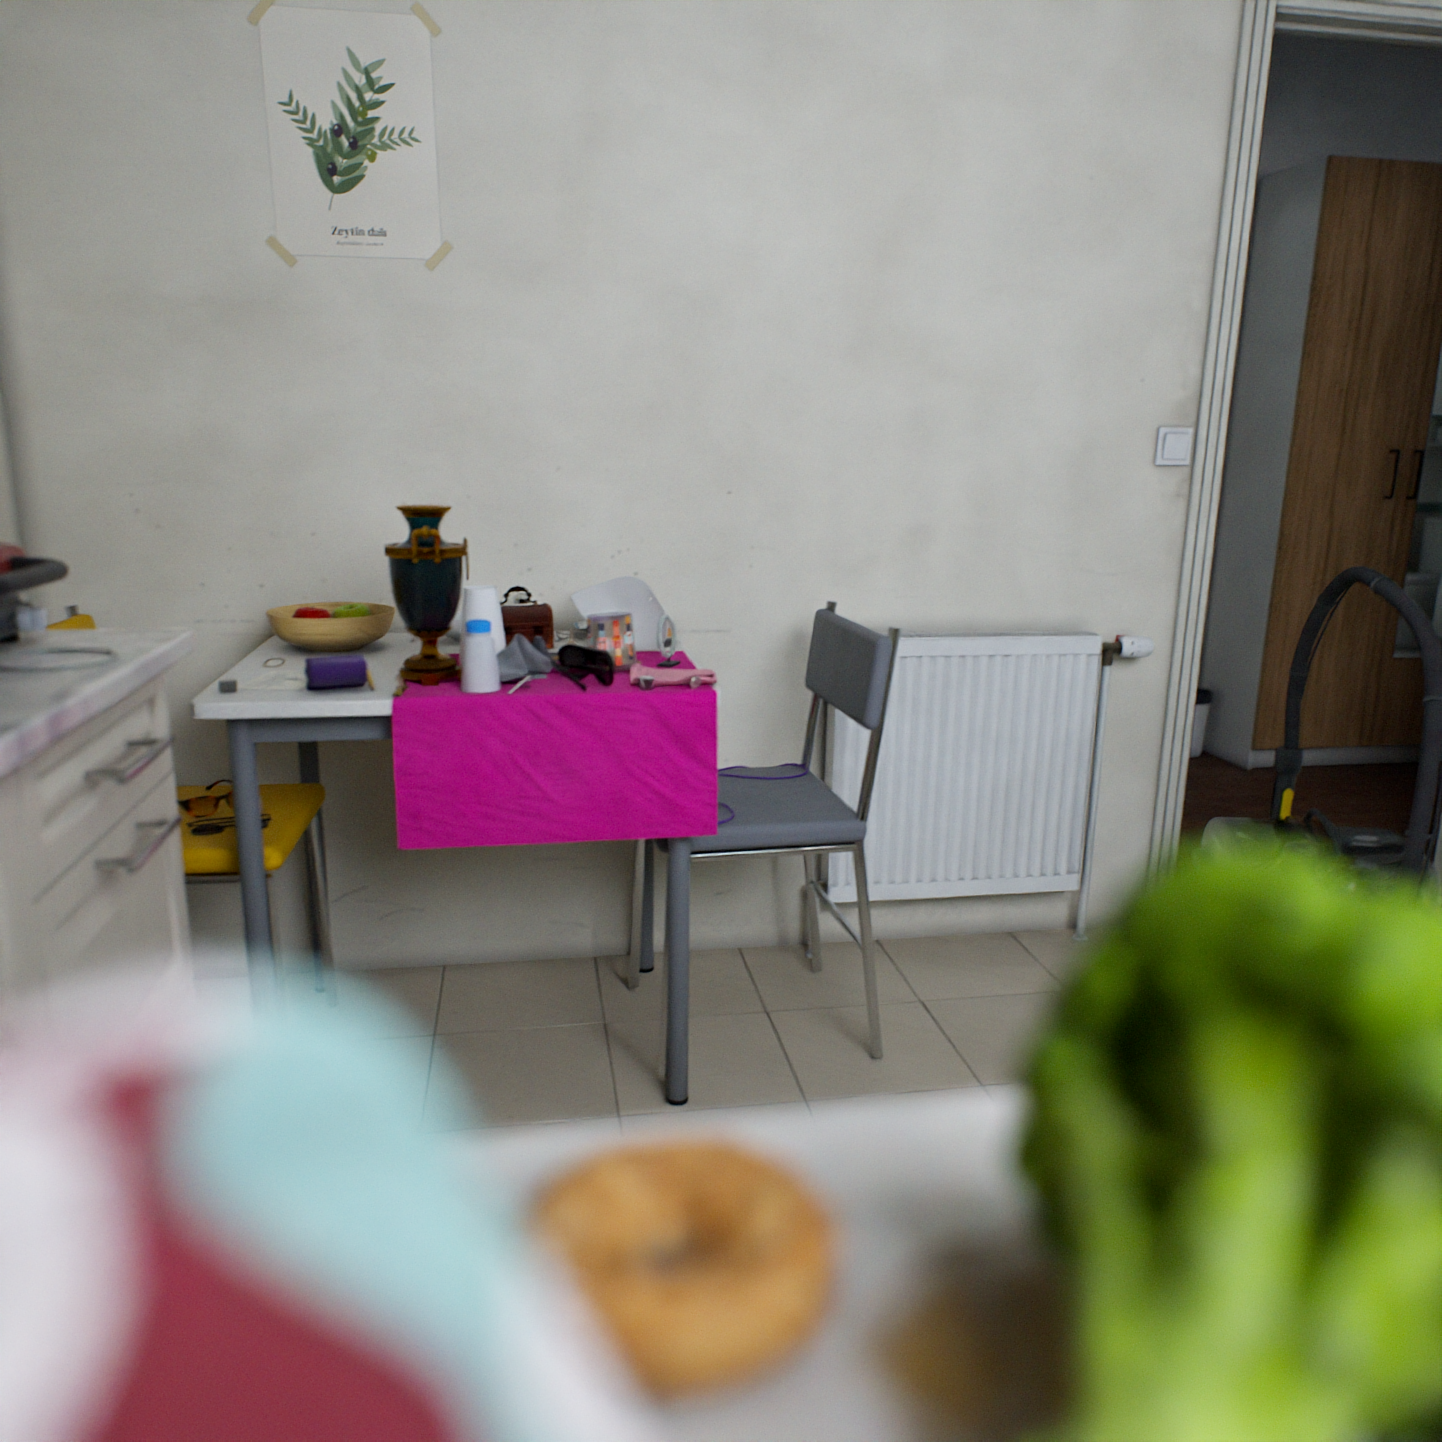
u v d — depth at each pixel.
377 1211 0.142
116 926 1.237
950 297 2.396
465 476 2.309
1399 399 3.990
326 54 2.094
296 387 2.216
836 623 2.200
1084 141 2.370
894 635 1.990
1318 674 4.188
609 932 2.593
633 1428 0.275
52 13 2.007
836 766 2.495
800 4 2.215
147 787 1.347
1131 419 2.528
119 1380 0.120
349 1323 0.136
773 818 2.051
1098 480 2.547
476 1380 0.143
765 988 2.462
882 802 2.535
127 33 2.033
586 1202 0.318
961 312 2.407
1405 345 3.947
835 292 2.353
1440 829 3.069
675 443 2.367
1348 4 2.389
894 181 2.322
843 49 2.247
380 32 2.101
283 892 2.441
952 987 2.483
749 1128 0.397
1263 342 4.103
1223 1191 0.234
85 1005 1.146
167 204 2.106
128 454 2.191
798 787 2.241
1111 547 2.590
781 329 2.351
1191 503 2.586
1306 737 4.241
